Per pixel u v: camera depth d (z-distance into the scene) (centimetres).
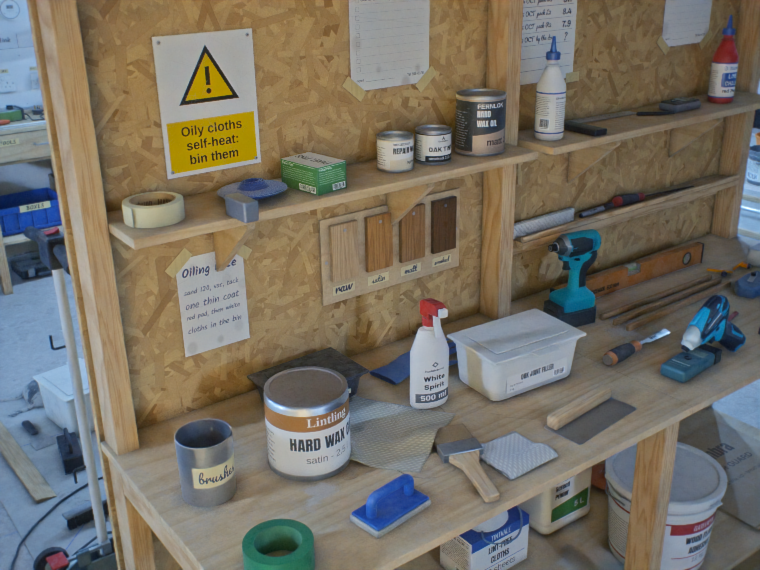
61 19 138.8
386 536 144.8
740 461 269.5
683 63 247.9
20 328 423.8
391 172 181.7
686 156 262.0
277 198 166.0
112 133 156.4
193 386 182.4
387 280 204.8
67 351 222.5
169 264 170.7
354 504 153.0
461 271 219.5
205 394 184.7
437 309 172.1
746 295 232.5
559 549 234.5
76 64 142.2
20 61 474.3
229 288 180.3
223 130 168.7
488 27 200.4
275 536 140.9
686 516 213.3
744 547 234.0
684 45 245.8
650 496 194.2
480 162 188.4
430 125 189.9
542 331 191.0
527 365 184.9
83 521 281.9
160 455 168.3
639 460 194.3
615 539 228.5
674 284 242.8
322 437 156.8
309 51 175.2
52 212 476.1
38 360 391.8
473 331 192.1
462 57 199.2
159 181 164.4
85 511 280.9
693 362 193.4
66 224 156.3
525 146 206.4
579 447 168.3
